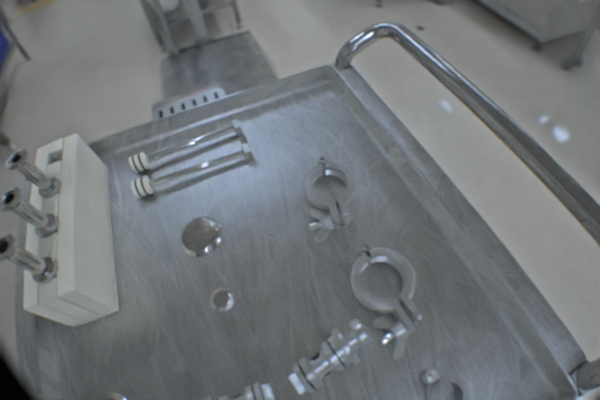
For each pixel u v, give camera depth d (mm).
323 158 395
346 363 258
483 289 308
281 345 289
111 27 2312
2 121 1750
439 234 347
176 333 298
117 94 1801
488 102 339
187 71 1816
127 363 281
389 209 368
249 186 396
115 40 2183
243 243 352
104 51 2106
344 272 327
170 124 449
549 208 1233
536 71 1749
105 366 279
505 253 299
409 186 384
